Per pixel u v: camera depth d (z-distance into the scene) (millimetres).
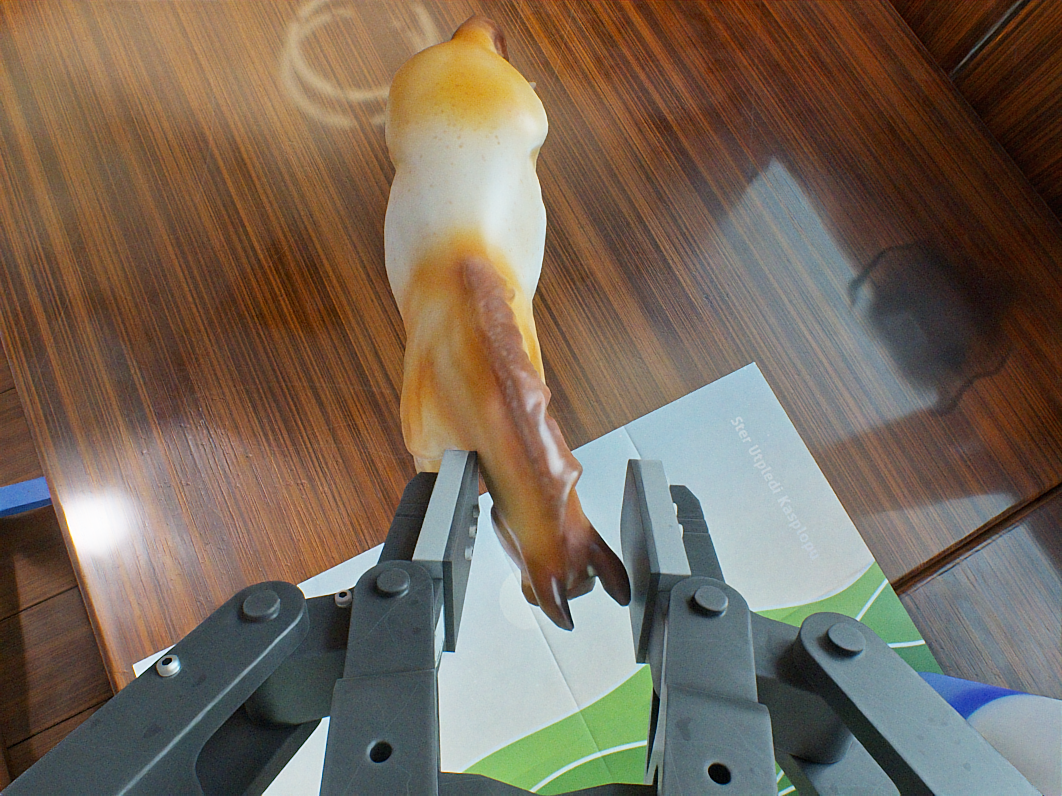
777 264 319
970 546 288
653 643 105
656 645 103
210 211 298
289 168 308
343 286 294
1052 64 332
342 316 289
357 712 72
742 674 84
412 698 74
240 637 87
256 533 259
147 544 254
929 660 270
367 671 83
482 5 348
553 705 251
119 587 249
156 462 263
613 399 290
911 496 291
